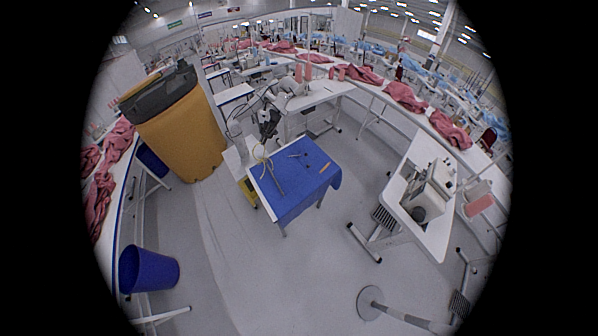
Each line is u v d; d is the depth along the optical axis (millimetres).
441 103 3777
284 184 773
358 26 8075
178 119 986
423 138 990
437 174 512
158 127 869
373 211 1320
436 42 4616
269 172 820
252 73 1937
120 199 573
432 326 268
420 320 346
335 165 854
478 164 763
